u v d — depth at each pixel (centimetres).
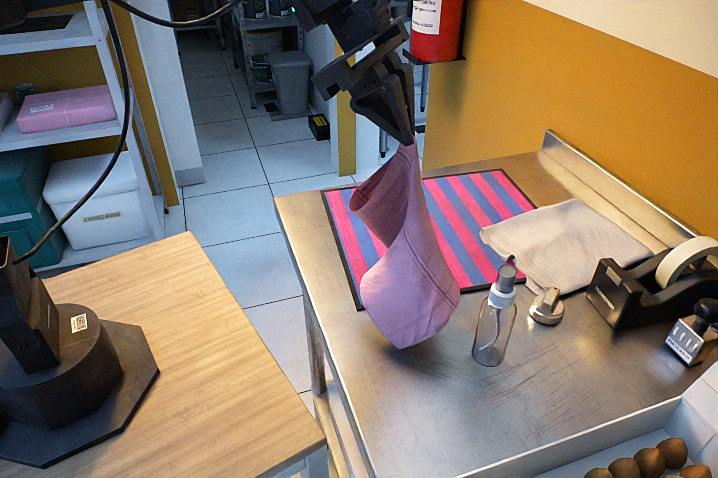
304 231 88.5
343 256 82.3
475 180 101.2
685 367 64.7
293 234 87.8
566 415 59.3
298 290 203.5
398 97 47.9
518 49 118.4
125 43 202.3
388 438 57.1
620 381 63.1
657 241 85.9
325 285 77.5
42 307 53.3
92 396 56.0
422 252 58.4
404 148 53.3
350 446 110.6
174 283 75.5
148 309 71.2
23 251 191.4
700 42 75.2
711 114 75.9
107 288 74.7
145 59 223.1
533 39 112.4
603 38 93.2
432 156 177.0
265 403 59.0
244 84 386.1
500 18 122.6
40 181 196.6
